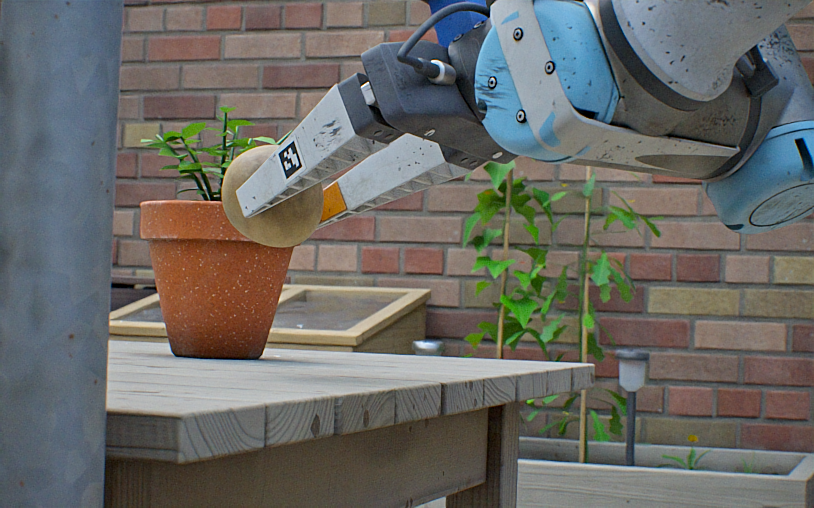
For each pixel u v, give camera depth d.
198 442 0.568
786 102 0.696
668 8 0.604
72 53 0.521
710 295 3.688
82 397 0.521
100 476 0.530
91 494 0.525
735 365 3.660
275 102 4.069
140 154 4.192
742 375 3.657
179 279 1.034
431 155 0.856
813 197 0.712
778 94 0.692
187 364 0.946
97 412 0.528
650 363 3.724
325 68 4.028
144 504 0.631
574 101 0.612
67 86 0.520
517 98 0.632
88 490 0.523
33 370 0.515
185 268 1.030
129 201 4.190
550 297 3.526
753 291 3.656
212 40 4.138
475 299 3.871
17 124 0.520
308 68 4.043
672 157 0.665
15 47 0.523
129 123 4.208
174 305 1.041
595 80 0.614
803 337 3.614
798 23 3.656
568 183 3.815
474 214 3.641
